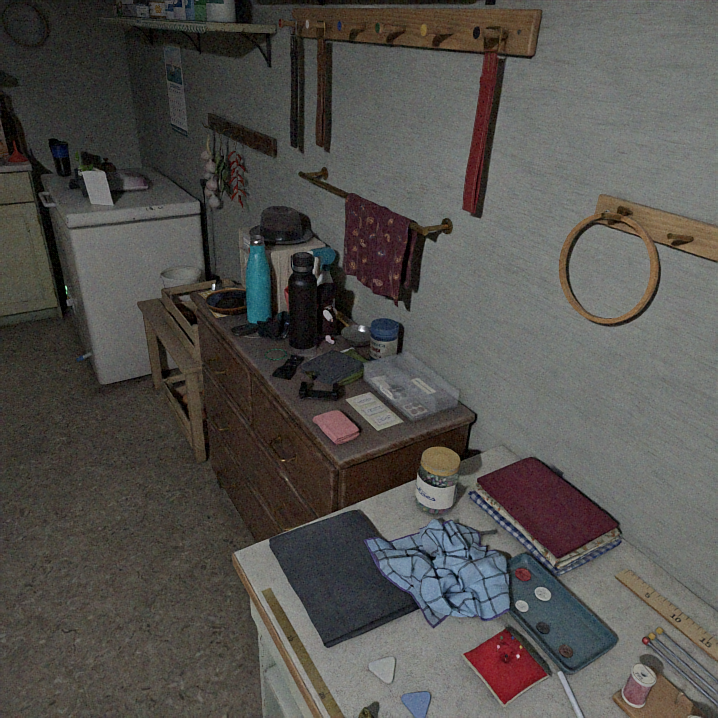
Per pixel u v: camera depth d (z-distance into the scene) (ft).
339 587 3.110
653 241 3.000
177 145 9.668
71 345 10.429
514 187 3.708
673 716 2.615
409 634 2.950
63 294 12.300
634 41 2.854
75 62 10.753
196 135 8.736
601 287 3.326
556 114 3.324
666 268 2.973
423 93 4.240
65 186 9.109
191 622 5.745
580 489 3.804
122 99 11.411
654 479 3.312
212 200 8.130
